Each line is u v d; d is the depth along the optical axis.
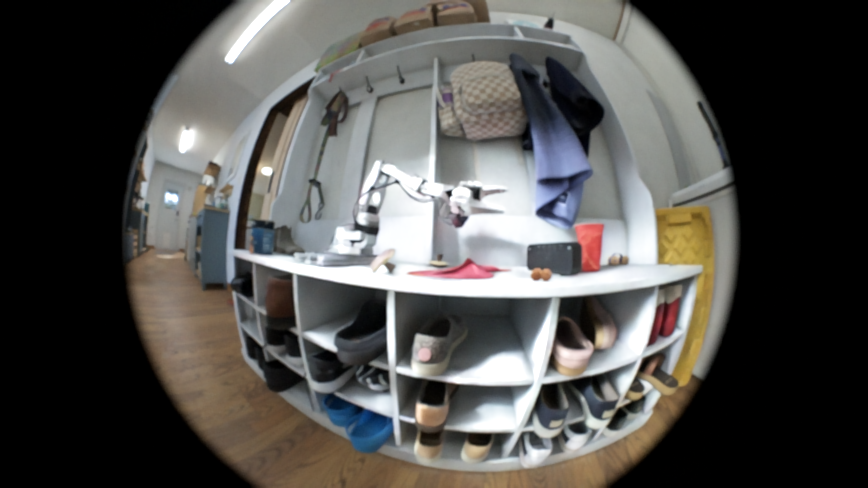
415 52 0.615
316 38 0.873
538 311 0.280
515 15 0.657
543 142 0.414
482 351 0.336
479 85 0.439
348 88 0.828
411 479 0.166
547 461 0.145
